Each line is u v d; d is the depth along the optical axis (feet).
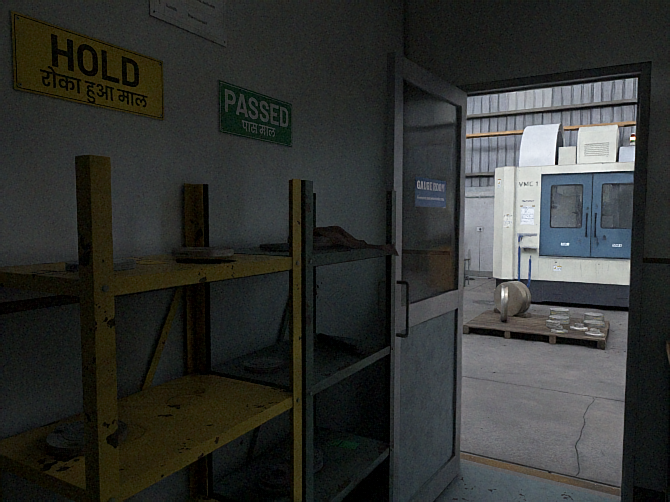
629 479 7.999
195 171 5.053
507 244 27.347
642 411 7.851
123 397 4.356
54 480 3.022
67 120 3.899
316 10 6.829
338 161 7.478
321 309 7.213
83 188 2.710
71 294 2.835
